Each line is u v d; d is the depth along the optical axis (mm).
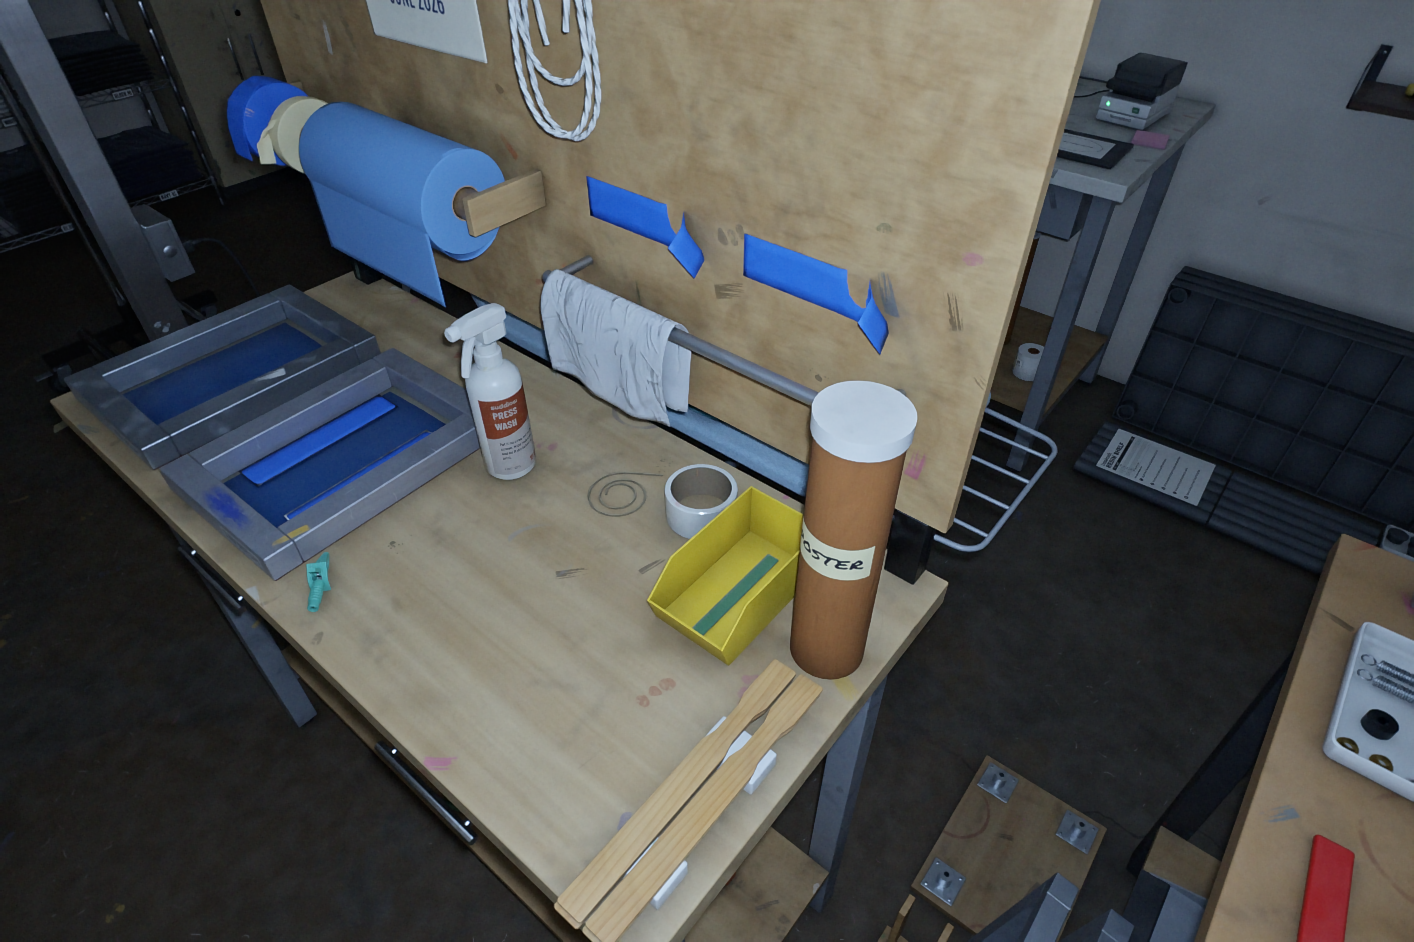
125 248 1427
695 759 764
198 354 1298
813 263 803
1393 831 784
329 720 1829
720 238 865
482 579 964
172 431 1107
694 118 804
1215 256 2396
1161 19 2183
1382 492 2289
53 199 3302
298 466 1111
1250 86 2136
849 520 705
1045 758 1763
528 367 1285
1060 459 2489
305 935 1502
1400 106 1840
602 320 935
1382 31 1924
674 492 1039
